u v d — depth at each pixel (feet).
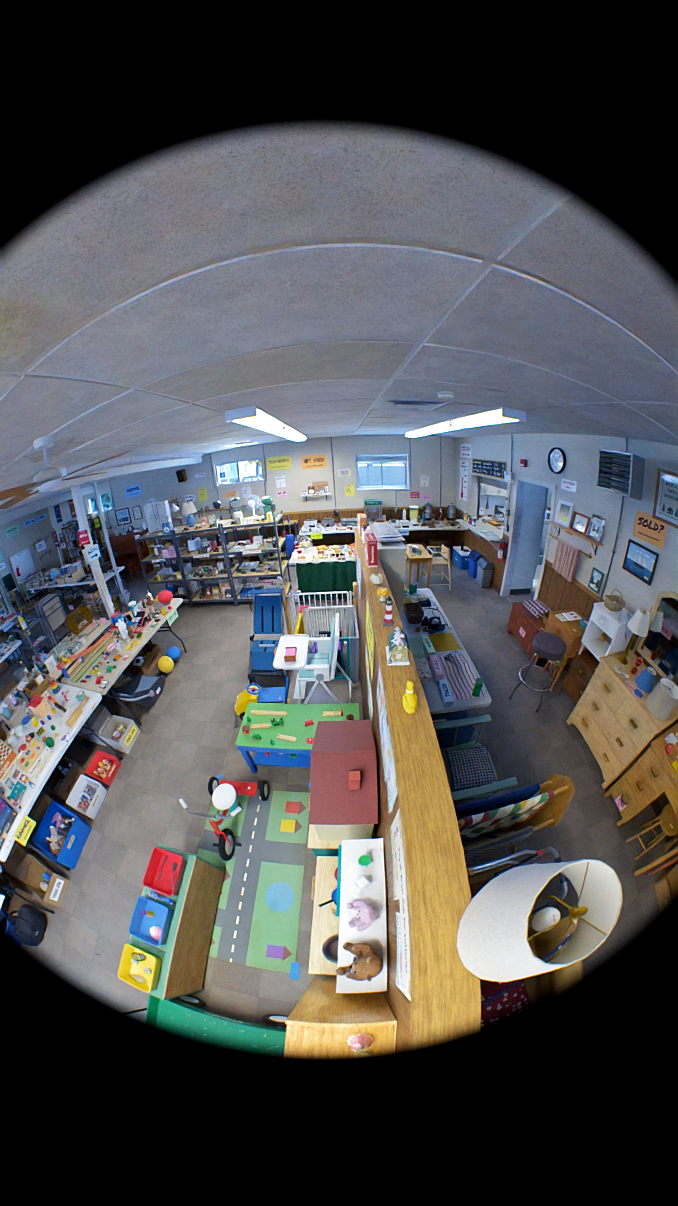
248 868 4.237
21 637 12.516
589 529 7.010
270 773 6.803
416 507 19.544
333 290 1.479
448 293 1.342
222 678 10.502
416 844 1.561
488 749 6.608
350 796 3.539
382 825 3.132
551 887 2.363
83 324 0.994
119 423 4.381
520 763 5.867
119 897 2.673
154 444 8.841
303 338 2.496
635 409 2.248
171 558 14.716
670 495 3.259
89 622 9.347
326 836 3.828
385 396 5.946
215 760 7.133
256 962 1.999
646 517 4.374
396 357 3.181
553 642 6.963
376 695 4.538
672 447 2.717
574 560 7.915
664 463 3.196
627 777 3.172
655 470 3.614
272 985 1.466
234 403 5.462
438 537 21.767
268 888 3.799
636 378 1.315
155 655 11.352
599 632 6.495
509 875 0.979
